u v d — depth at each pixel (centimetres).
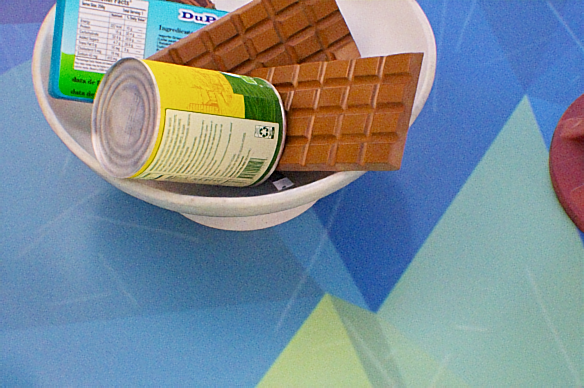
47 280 78.0
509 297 76.1
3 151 86.1
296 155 70.5
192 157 67.3
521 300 75.9
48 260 79.1
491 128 86.4
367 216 81.0
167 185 74.4
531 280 77.0
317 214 81.2
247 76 72.8
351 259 78.5
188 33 76.8
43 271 78.5
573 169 82.1
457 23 94.4
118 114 68.3
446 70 90.7
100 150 69.6
